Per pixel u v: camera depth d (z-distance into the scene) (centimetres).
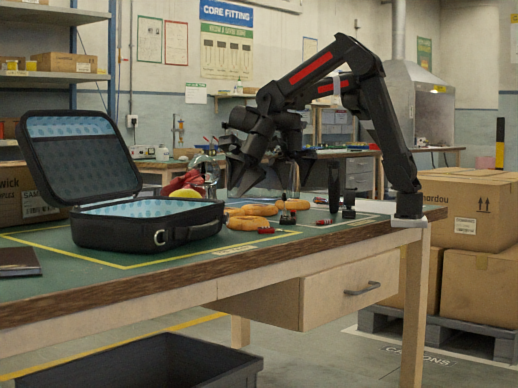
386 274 162.3
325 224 147.0
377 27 669.3
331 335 297.0
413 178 145.5
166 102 456.5
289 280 137.6
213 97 492.3
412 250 180.8
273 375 201.0
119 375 167.8
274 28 540.3
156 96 448.9
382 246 161.6
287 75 152.9
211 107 491.7
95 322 96.0
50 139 124.1
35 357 260.1
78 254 111.7
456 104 784.5
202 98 482.9
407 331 184.0
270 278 127.9
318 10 586.3
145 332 298.3
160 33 445.4
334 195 164.0
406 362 185.0
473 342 283.6
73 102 390.4
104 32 409.1
